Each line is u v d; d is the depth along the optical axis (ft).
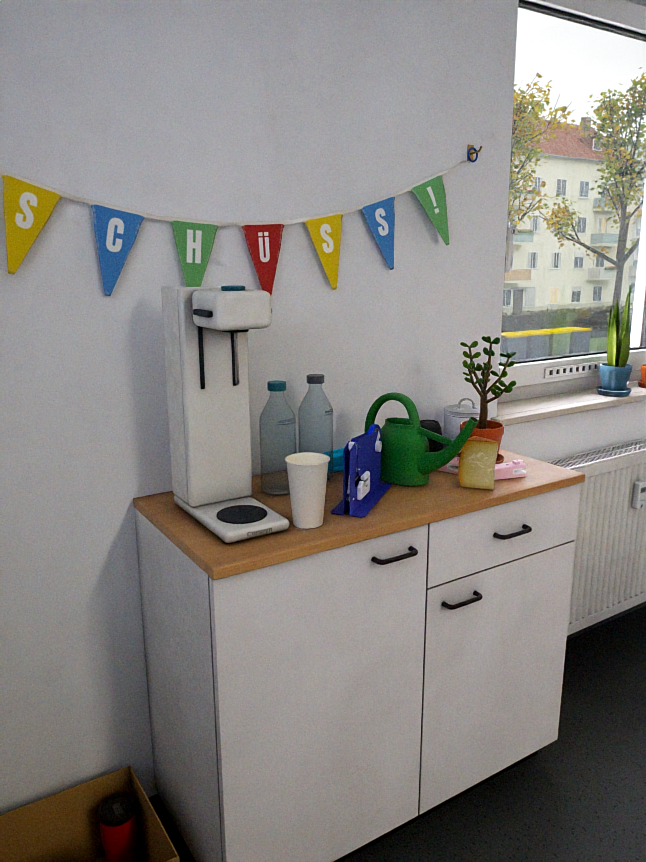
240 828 4.462
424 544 4.853
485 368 5.894
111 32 4.437
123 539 5.158
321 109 5.339
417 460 5.284
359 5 5.339
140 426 5.058
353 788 4.952
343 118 5.457
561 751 6.538
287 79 5.142
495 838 5.556
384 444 5.386
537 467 5.814
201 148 4.899
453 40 5.873
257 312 4.130
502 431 5.746
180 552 4.386
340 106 5.422
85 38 4.363
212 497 4.719
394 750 5.107
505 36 6.166
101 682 5.287
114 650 5.293
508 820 5.735
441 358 6.502
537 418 7.205
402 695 5.036
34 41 4.215
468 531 5.071
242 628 4.166
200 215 4.990
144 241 4.812
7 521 4.685
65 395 4.729
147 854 5.249
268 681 4.350
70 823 5.181
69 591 5.013
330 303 5.727
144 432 5.084
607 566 7.848
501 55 6.183
